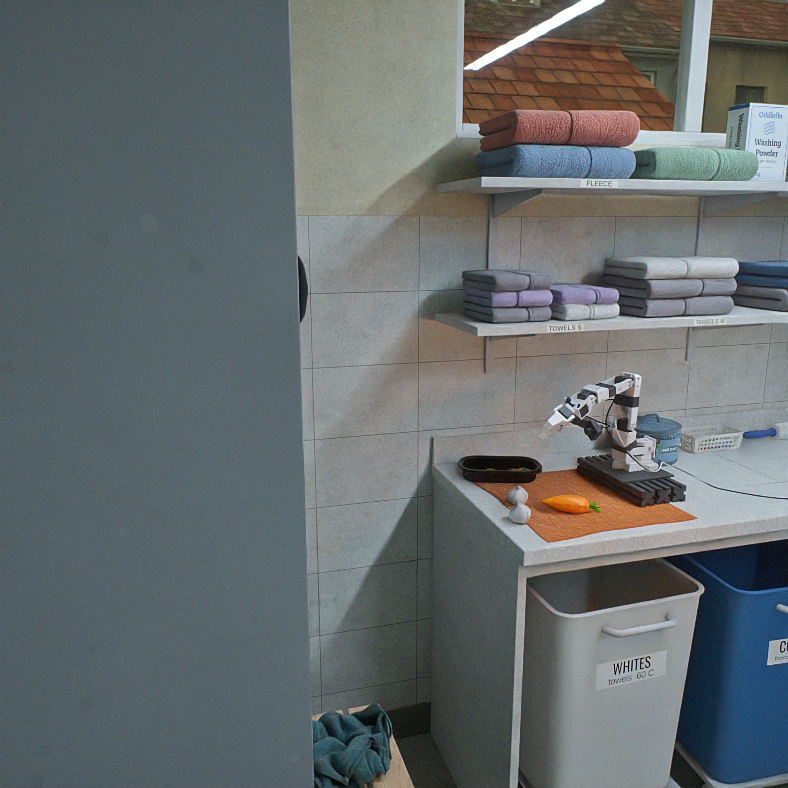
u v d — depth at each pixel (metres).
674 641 1.758
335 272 1.884
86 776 0.584
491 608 1.718
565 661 1.675
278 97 0.514
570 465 2.057
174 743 0.599
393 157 1.861
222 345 0.540
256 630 0.598
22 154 0.477
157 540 0.558
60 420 0.520
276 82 0.511
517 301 1.735
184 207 0.512
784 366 2.360
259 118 0.513
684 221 2.139
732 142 1.962
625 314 1.920
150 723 0.590
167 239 0.513
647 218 2.103
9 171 0.477
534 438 2.136
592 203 2.044
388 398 2.001
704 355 2.263
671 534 1.615
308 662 0.618
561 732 1.730
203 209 0.516
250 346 0.546
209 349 0.538
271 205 0.528
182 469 0.552
